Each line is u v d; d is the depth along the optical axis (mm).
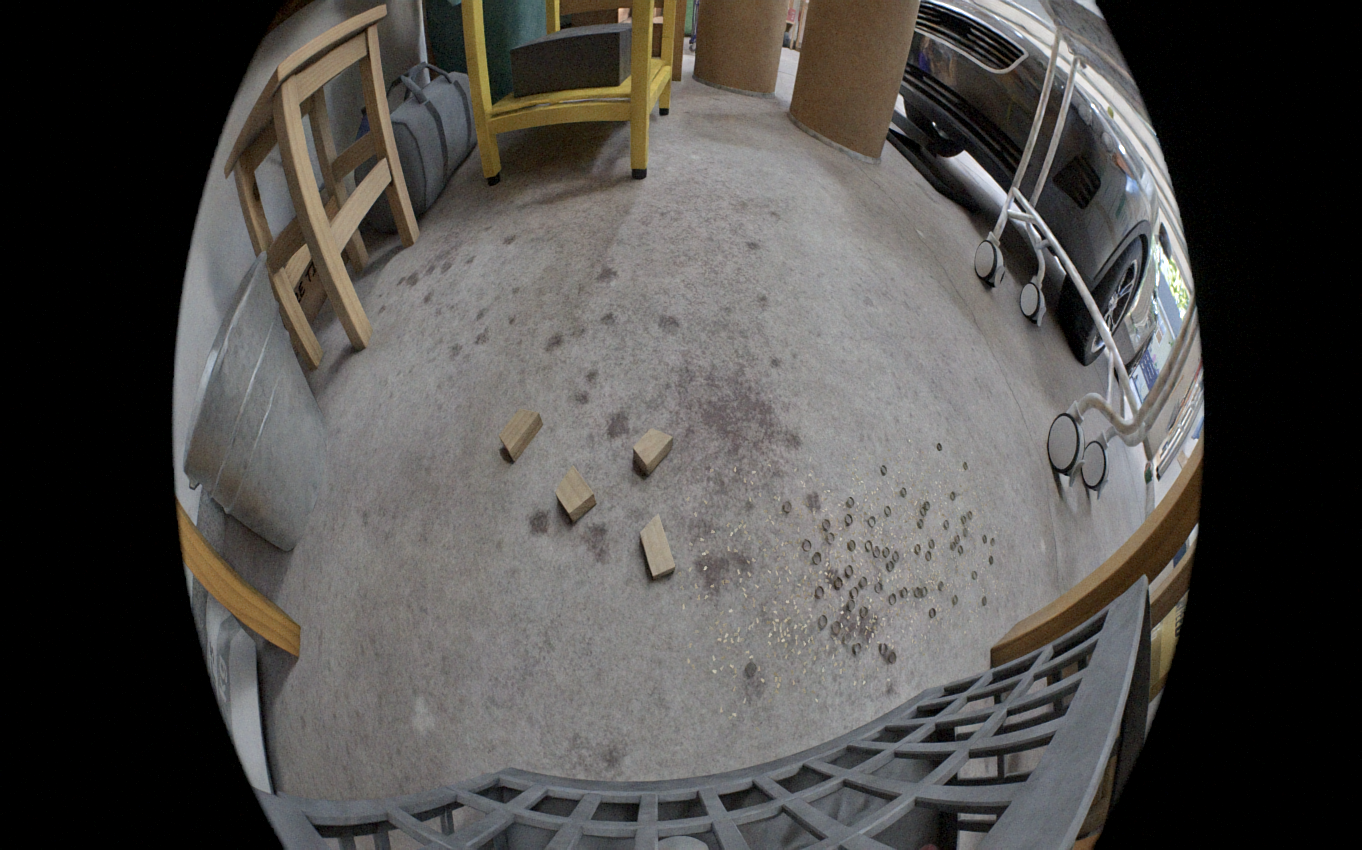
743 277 498
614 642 261
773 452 361
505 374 376
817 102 884
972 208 1066
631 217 555
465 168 688
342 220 273
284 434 178
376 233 554
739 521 322
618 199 585
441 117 505
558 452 337
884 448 378
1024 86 421
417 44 689
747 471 348
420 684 204
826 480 351
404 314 415
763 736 232
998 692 124
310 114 170
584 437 348
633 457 343
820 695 249
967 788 60
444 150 550
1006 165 685
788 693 250
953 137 955
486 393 361
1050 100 332
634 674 250
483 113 494
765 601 288
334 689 156
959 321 555
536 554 286
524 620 257
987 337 557
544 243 506
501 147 746
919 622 279
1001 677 153
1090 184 306
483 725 205
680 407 377
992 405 451
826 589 295
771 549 312
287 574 181
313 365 334
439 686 210
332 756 112
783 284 502
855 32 651
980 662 249
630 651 259
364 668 187
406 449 312
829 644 271
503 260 481
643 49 445
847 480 353
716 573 297
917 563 310
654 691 245
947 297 591
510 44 649
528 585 272
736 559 305
